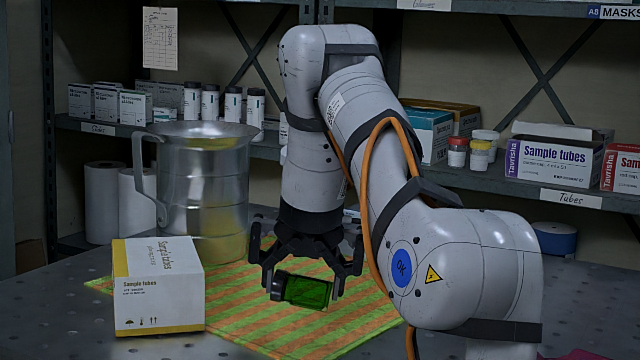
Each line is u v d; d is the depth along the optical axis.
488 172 1.703
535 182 1.624
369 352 1.034
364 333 1.083
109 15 2.405
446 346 1.063
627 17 1.469
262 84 2.338
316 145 0.854
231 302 1.171
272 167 2.370
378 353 1.031
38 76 2.196
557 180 1.617
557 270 1.403
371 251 0.633
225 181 1.301
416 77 2.112
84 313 1.114
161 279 1.033
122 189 2.172
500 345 0.605
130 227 2.181
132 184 2.154
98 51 2.385
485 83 2.028
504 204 2.058
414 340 0.646
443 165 1.757
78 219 2.410
